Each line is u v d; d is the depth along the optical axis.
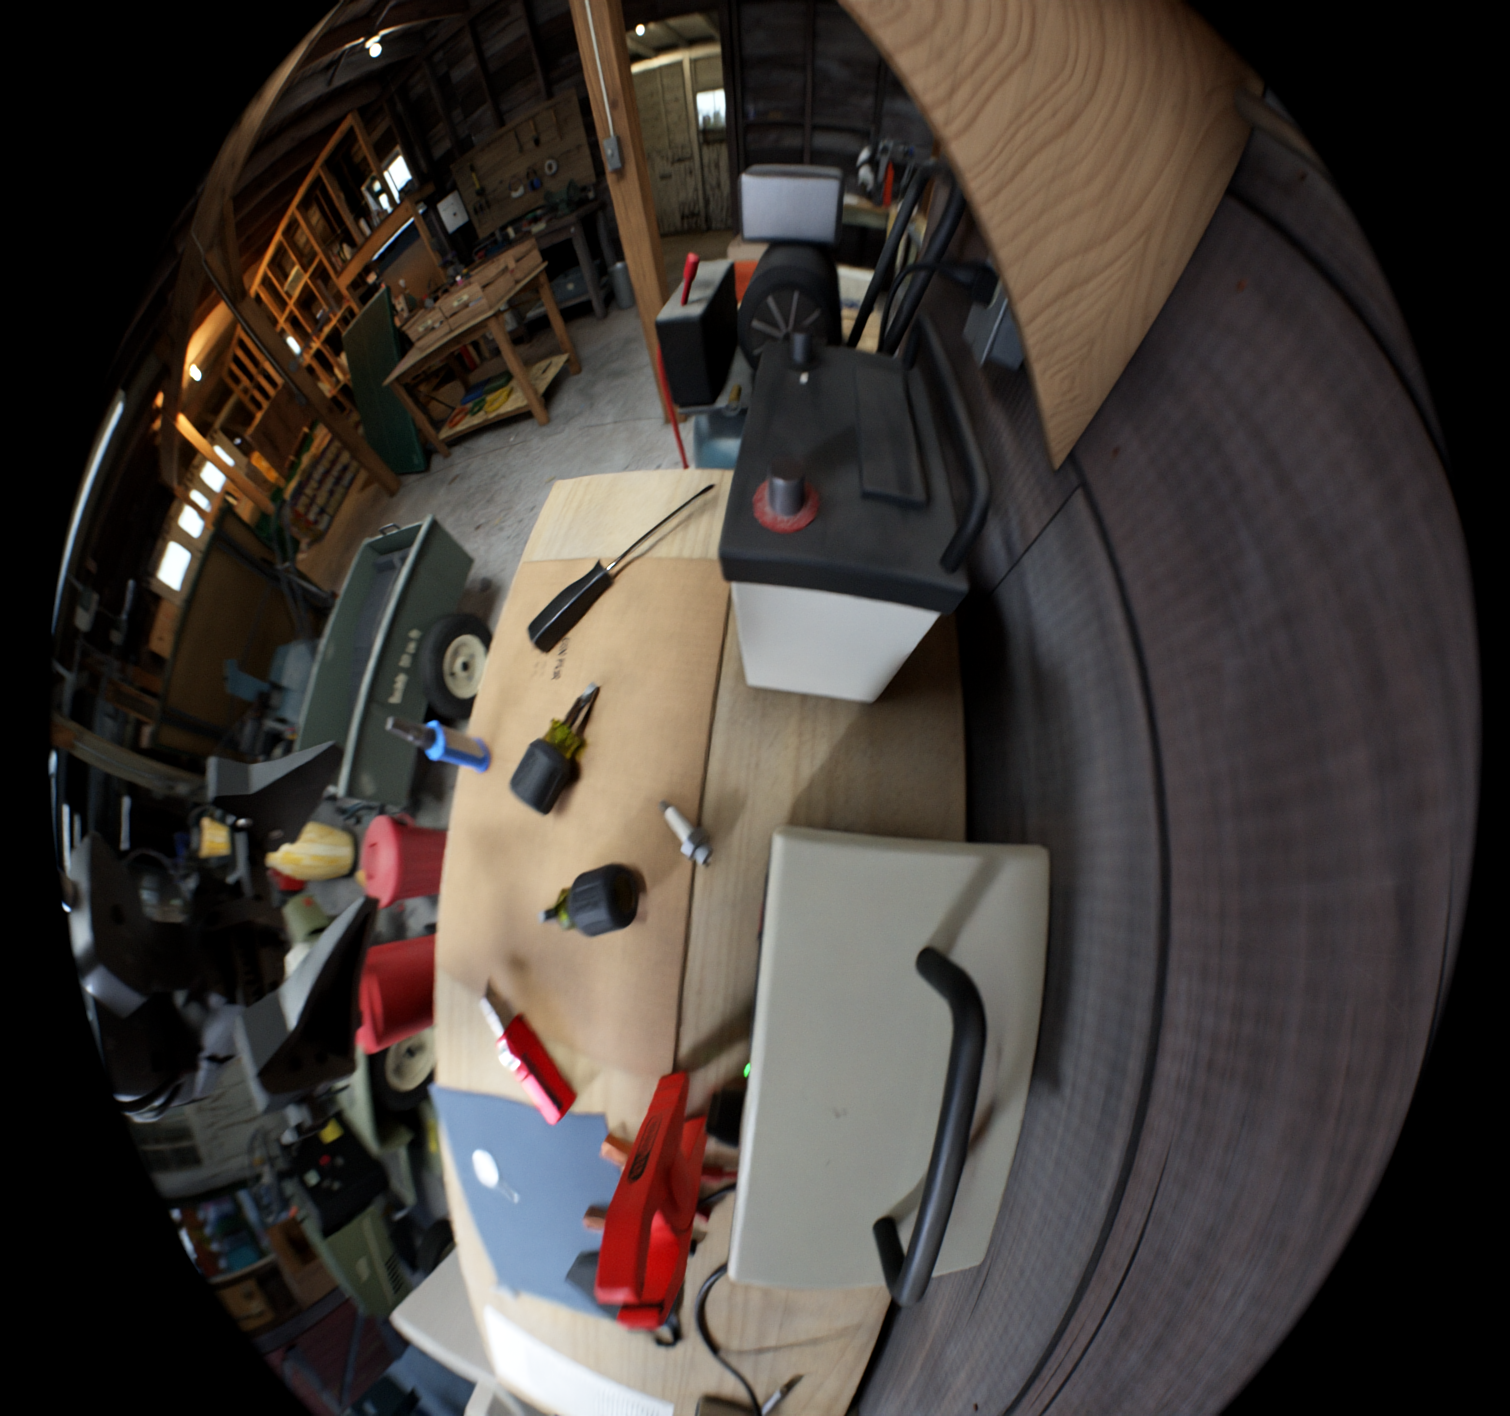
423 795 1.172
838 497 0.147
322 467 1.698
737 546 0.141
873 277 0.372
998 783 0.256
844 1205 0.089
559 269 2.083
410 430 1.528
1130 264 0.052
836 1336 0.125
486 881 0.248
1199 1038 0.051
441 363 2.116
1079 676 0.169
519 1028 0.205
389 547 0.944
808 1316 0.137
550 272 2.050
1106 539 0.145
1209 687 0.077
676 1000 0.226
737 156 1.362
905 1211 0.086
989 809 0.265
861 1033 0.111
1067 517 0.173
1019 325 0.112
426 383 2.563
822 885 0.126
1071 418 0.139
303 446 1.500
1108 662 0.144
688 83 1.269
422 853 0.892
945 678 0.288
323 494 1.826
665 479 0.358
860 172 1.251
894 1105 0.101
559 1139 0.191
